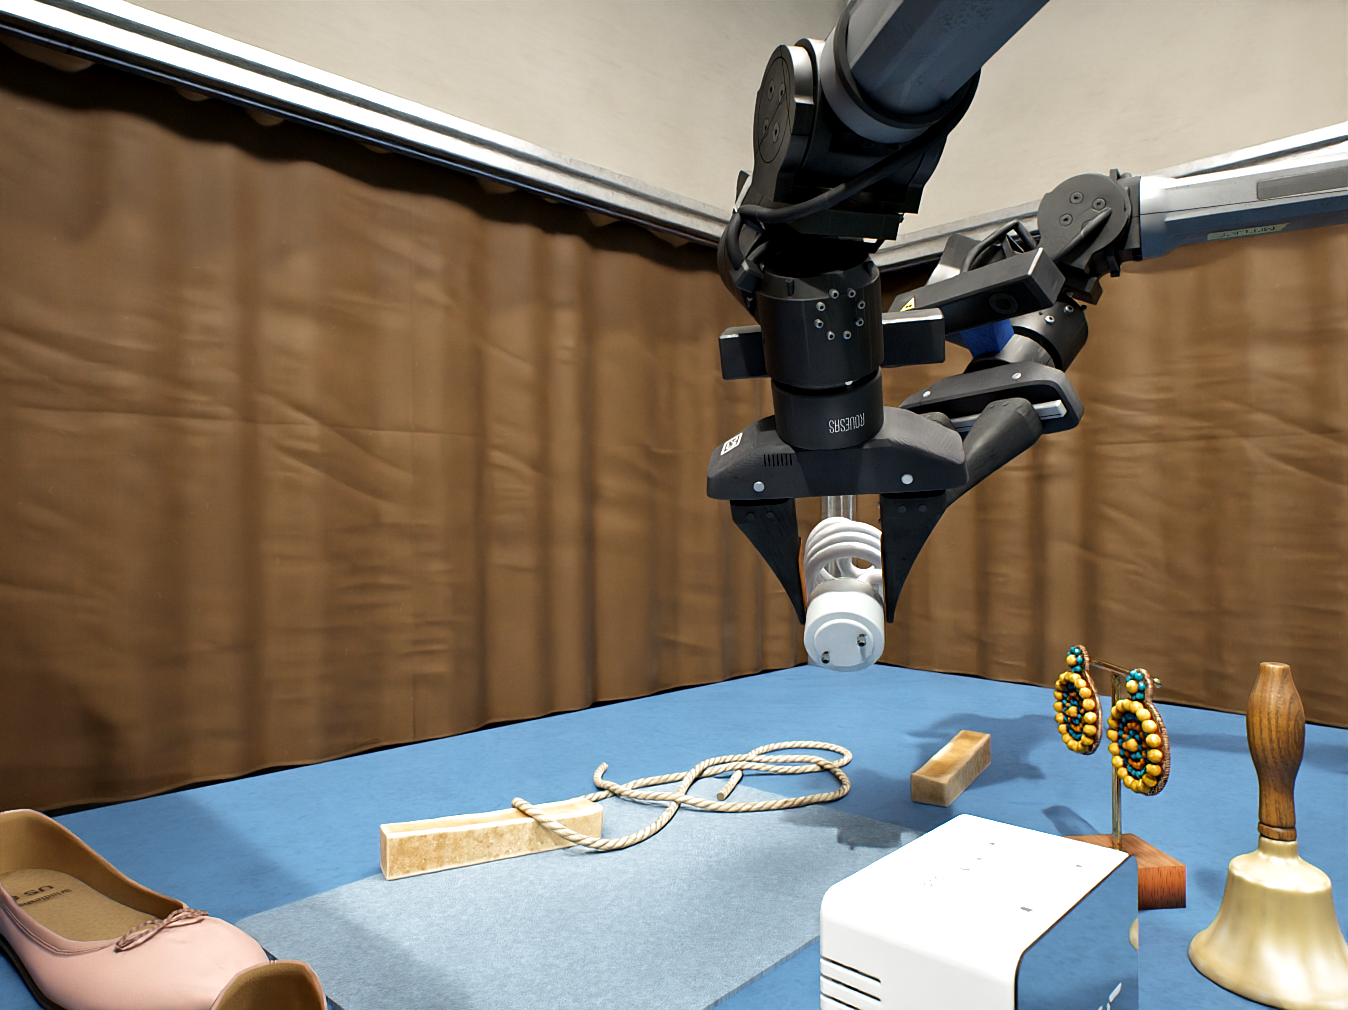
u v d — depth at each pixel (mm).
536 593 1041
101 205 740
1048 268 559
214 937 453
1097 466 1161
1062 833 660
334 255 875
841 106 352
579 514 1083
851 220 394
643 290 1166
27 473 710
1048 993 272
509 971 458
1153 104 1231
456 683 961
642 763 848
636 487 1154
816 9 1529
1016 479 1246
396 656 924
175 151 782
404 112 877
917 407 640
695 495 1235
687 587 1229
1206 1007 428
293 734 847
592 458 1116
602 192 1053
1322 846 632
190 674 790
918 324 482
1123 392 1139
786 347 421
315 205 860
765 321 426
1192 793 752
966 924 277
